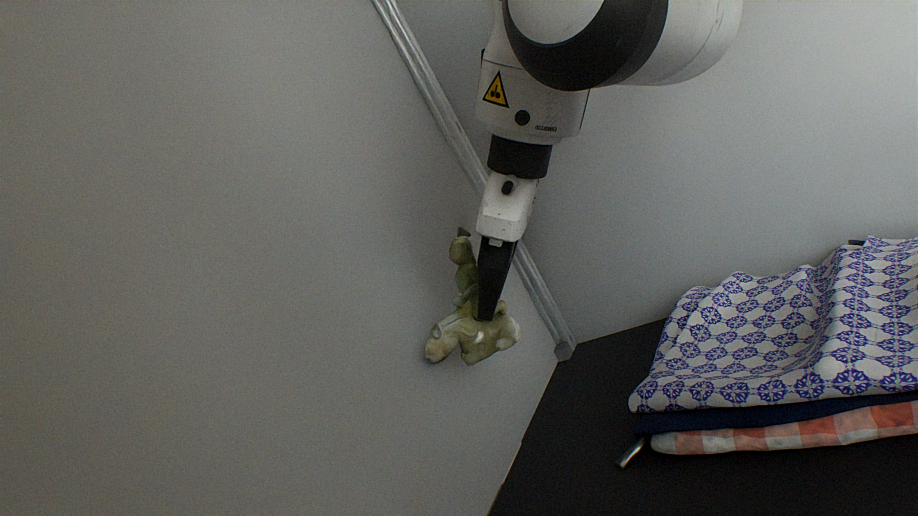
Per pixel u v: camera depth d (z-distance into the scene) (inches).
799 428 17.97
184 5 19.76
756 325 22.80
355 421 19.50
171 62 18.53
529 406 28.53
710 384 19.55
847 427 17.16
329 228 21.66
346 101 25.17
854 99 24.11
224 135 19.22
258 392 16.98
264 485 16.15
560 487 22.50
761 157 26.22
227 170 18.83
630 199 29.18
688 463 20.16
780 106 25.21
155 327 15.23
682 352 23.16
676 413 20.52
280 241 19.58
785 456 18.27
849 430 17.13
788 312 22.42
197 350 15.94
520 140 18.83
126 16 17.78
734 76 25.46
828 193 25.73
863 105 24.06
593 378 28.87
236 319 17.23
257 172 19.81
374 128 26.14
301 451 17.45
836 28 23.47
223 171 18.69
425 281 25.27
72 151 15.08
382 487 19.46
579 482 22.19
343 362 19.97
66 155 14.92
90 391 13.52
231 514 15.15
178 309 15.90
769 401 18.04
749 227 27.51
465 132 31.25
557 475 23.27
